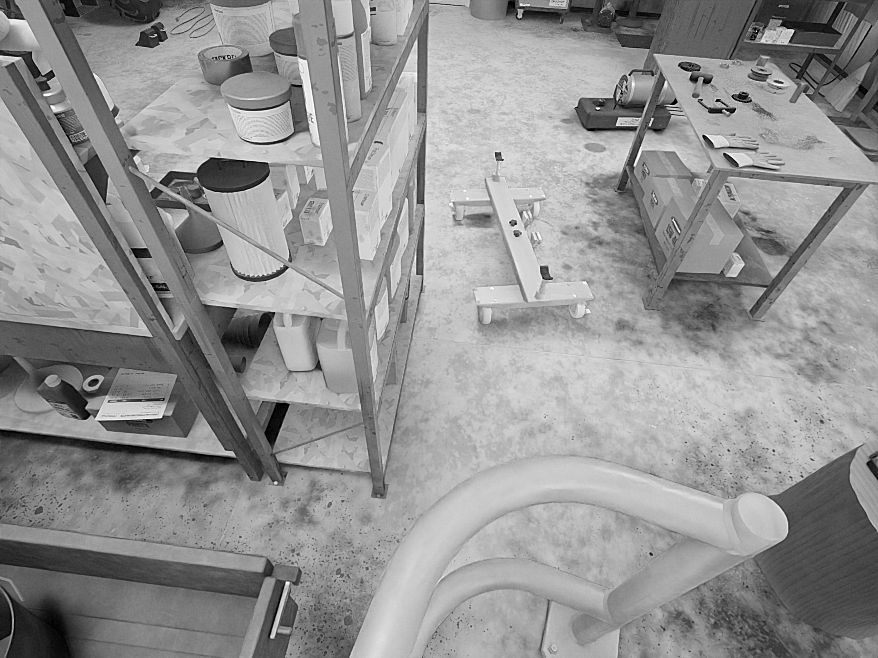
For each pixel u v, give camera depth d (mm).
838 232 3135
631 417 2111
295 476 1863
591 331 2447
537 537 1748
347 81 863
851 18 4996
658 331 2468
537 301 2295
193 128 880
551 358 2316
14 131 796
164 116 906
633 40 5541
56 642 948
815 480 1592
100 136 797
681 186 2753
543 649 1493
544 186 3356
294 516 1761
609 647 1503
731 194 2737
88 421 1766
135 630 1015
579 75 4769
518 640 1531
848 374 2330
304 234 1269
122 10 4919
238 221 1057
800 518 1573
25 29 1433
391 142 1370
